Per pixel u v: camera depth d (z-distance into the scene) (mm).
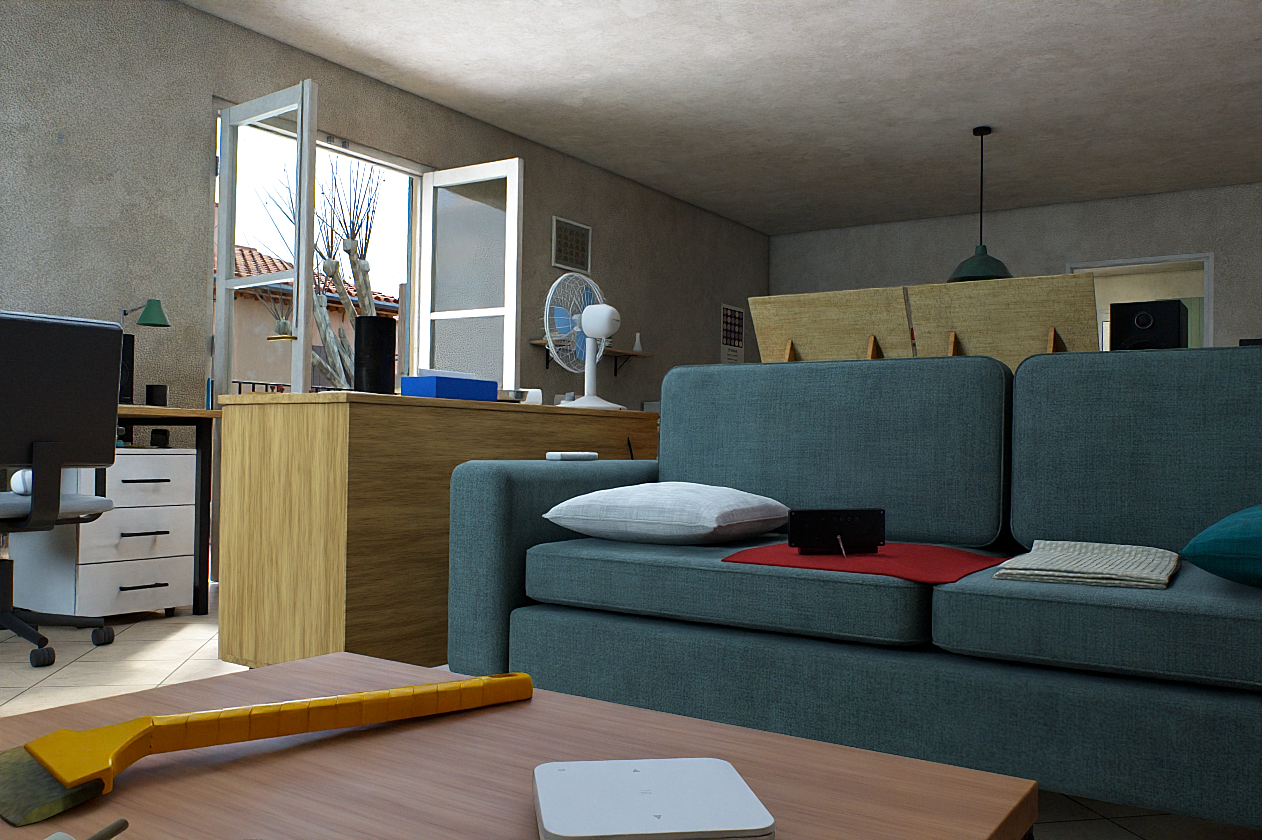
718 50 4798
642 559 1954
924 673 1614
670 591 1909
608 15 4425
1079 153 6336
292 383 4156
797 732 1733
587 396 3061
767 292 8958
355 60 4990
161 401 3892
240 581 2340
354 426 2155
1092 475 1965
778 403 2350
